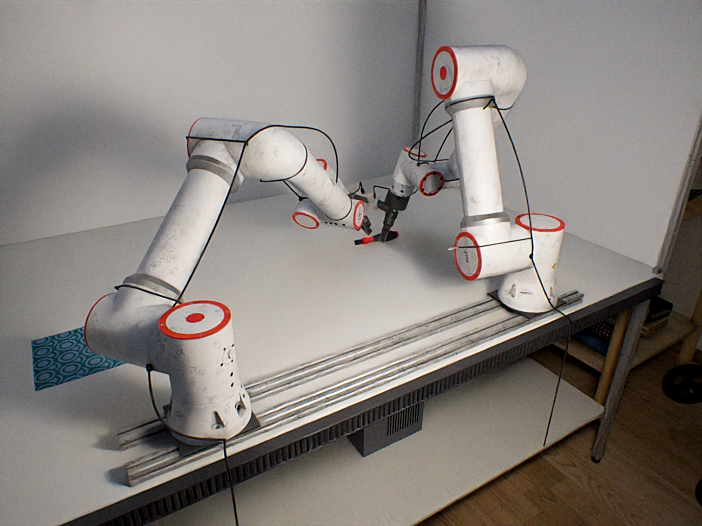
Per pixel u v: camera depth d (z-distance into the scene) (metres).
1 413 1.003
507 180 2.013
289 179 1.080
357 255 1.652
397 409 1.084
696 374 2.124
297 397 1.007
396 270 1.559
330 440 1.005
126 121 1.760
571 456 1.939
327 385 1.039
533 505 1.746
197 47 1.787
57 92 1.622
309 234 1.801
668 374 2.158
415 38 2.229
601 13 1.540
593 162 1.679
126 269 1.557
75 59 1.613
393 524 1.428
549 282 1.271
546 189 1.864
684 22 1.354
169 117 1.828
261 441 0.948
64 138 1.682
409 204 2.078
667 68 1.418
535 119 1.834
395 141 2.385
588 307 1.378
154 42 1.711
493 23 1.893
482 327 1.230
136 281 0.910
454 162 1.503
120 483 0.858
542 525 1.678
